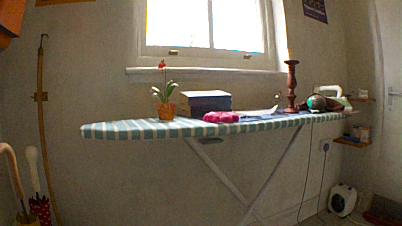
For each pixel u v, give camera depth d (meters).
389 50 1.163
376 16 1.204
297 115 0.890
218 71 1.087
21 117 0.799
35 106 0.824
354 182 1.521
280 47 1.348
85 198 0.936
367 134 1.354
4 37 0.507
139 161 1.023
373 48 1.304
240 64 1.304
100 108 0.939
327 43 1.460
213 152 1.161
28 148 0.645
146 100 1.012
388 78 1.209
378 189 1.276
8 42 0.547
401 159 1.100
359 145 1.316
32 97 0.760
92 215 0.952
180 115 0.948
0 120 0.755
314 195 1.551
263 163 1.295
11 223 0.637
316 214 1.550
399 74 1.108
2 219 0.601
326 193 1.601
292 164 1.397
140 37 1.096
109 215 0.984
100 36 0.907
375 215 1.181
